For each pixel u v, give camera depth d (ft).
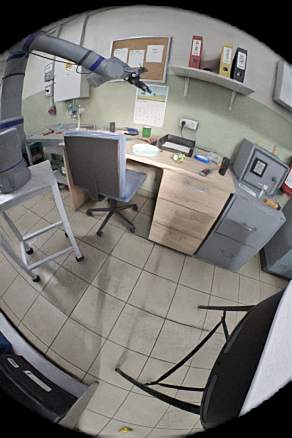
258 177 2.558
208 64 1.923
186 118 3.374
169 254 4.110
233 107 2.543
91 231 4.392
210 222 3.002
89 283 3.274
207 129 3.337
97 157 2.479
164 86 2.900
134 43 1.952
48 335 2.162
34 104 4.438
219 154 3.664
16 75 0.802
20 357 1.152
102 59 1.172
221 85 2.239
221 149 3.536
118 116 4.053
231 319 2.765
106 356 2.115
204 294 3.303
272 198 2.630
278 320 0.376
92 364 1.924
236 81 1.563
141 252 4.073
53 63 2.570
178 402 0.503
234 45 1.031
